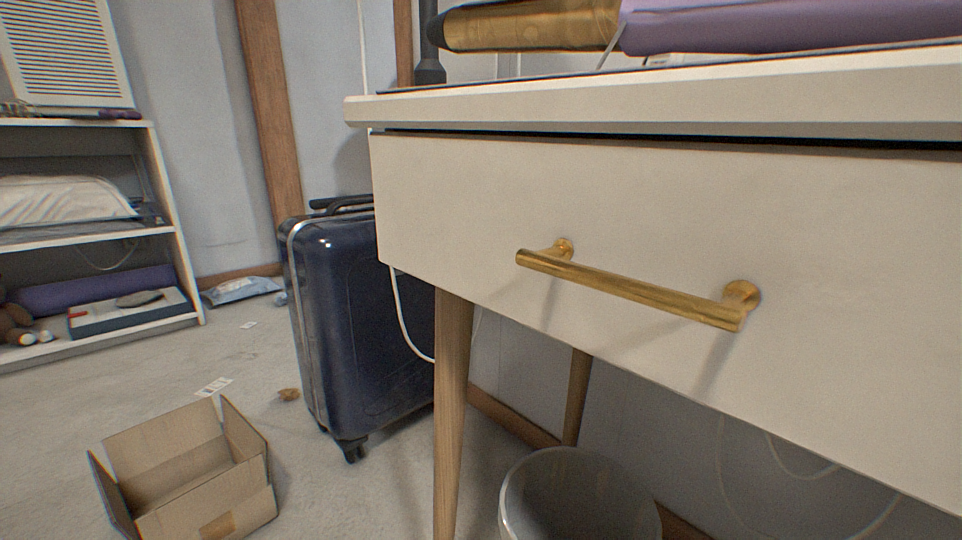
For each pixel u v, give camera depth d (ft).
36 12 3.801
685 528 2.360
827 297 0.484
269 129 5.940
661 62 1.572
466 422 3.453
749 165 0.508
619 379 2.475
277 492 2.761
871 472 0.494
